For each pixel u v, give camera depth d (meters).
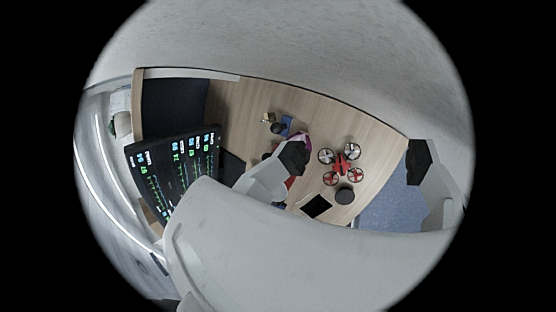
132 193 3.002
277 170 0.078
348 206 0.331
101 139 1.100
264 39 0.050
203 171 0.396
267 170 0.075
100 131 1.023
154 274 0.737
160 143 0.224
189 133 0.292
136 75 0.112
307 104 0.318
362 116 0.257
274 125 0.305
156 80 0.270
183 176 0.324
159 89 0.301
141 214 2.999
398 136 0.216
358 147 0.282
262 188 0.071
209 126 0.356
